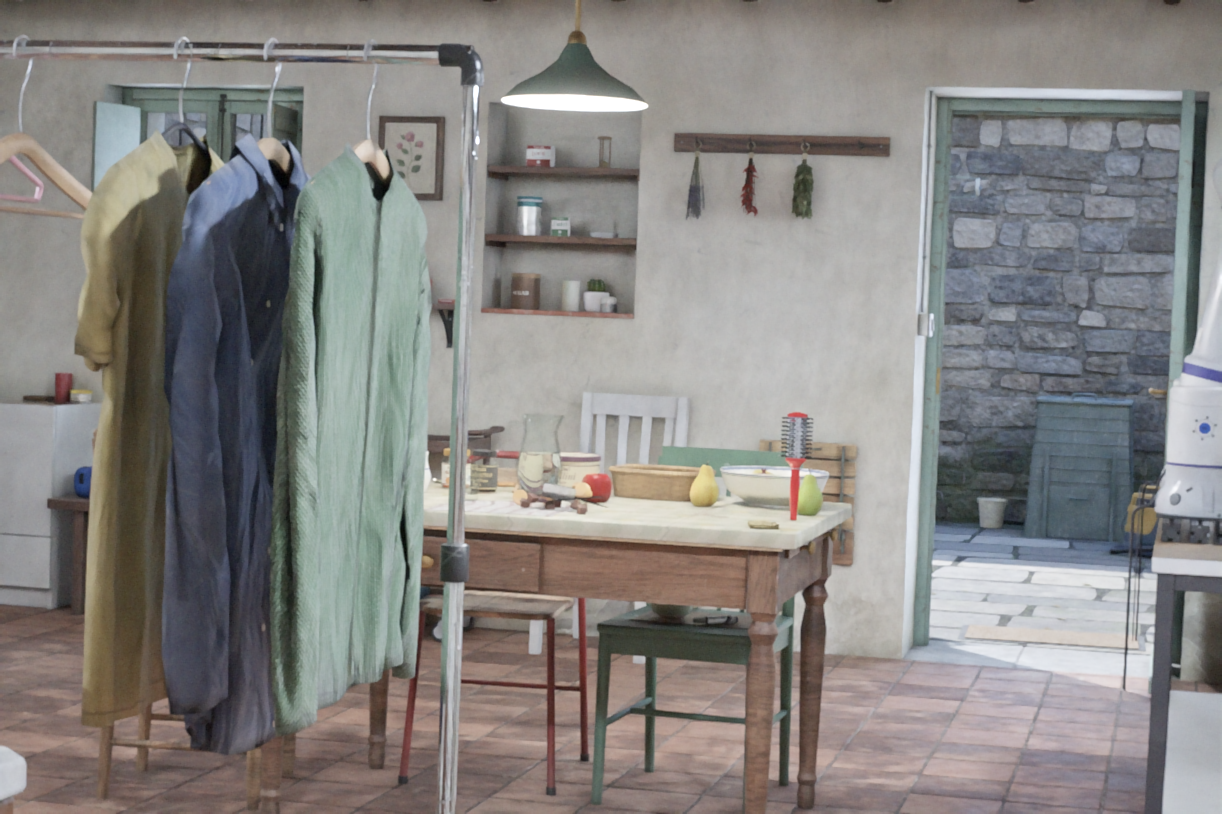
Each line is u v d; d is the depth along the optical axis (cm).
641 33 836.6
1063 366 1361.9
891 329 817.2
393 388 290.5
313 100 869.1
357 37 863.8
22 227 901.1
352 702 690.1
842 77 818.6
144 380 272.3
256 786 540.1
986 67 805.7
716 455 597.7
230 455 267.3
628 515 513.7
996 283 1370.6
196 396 258.5
